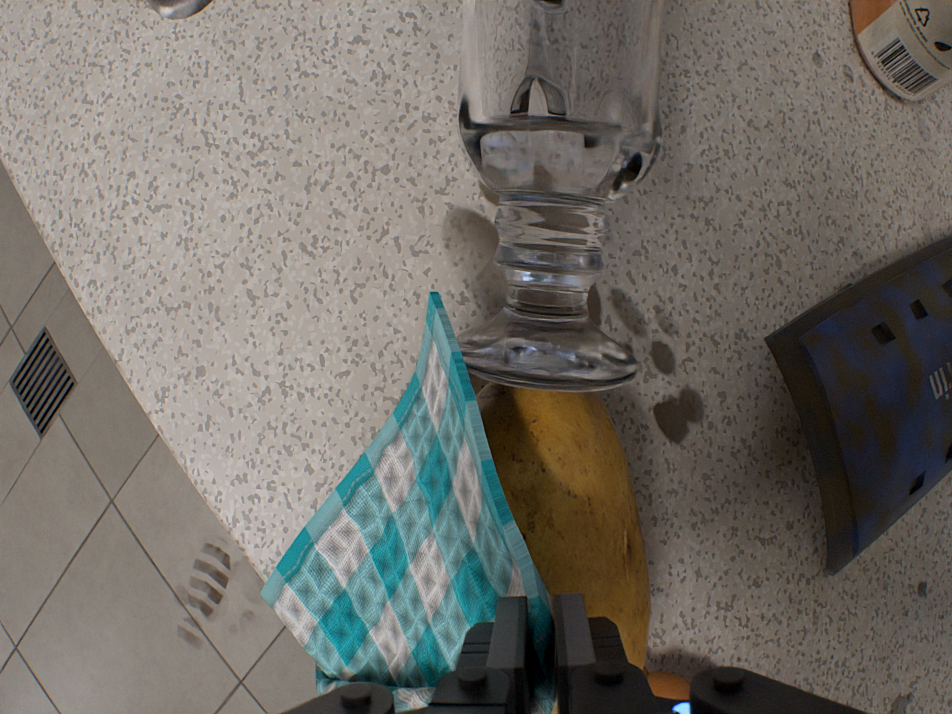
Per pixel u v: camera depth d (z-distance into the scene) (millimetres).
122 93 216
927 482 228
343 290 225
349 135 228
